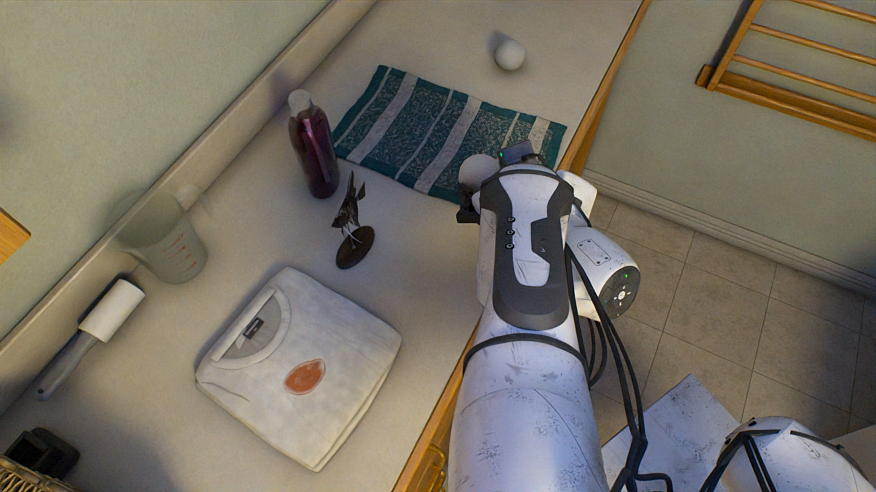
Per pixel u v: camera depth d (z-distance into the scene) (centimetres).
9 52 70.9
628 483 33.2
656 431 88.9
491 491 33.1
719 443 88.0
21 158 77.8
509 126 121.2
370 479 84.6
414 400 90.8
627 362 50.1
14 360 87.5
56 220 86.7
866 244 184.2
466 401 41.0
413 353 95.0
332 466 85.6
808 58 146.5
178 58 95.7
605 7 142.9
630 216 218.3
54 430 88.5
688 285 202.5
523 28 138.7
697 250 210.2
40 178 81.5
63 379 89.9
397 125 121.5
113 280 99.7
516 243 49.4
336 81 129.2
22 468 67.1
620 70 176.4
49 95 77.8
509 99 126.0
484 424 37.4
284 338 93.2
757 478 47.1
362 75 130.2
